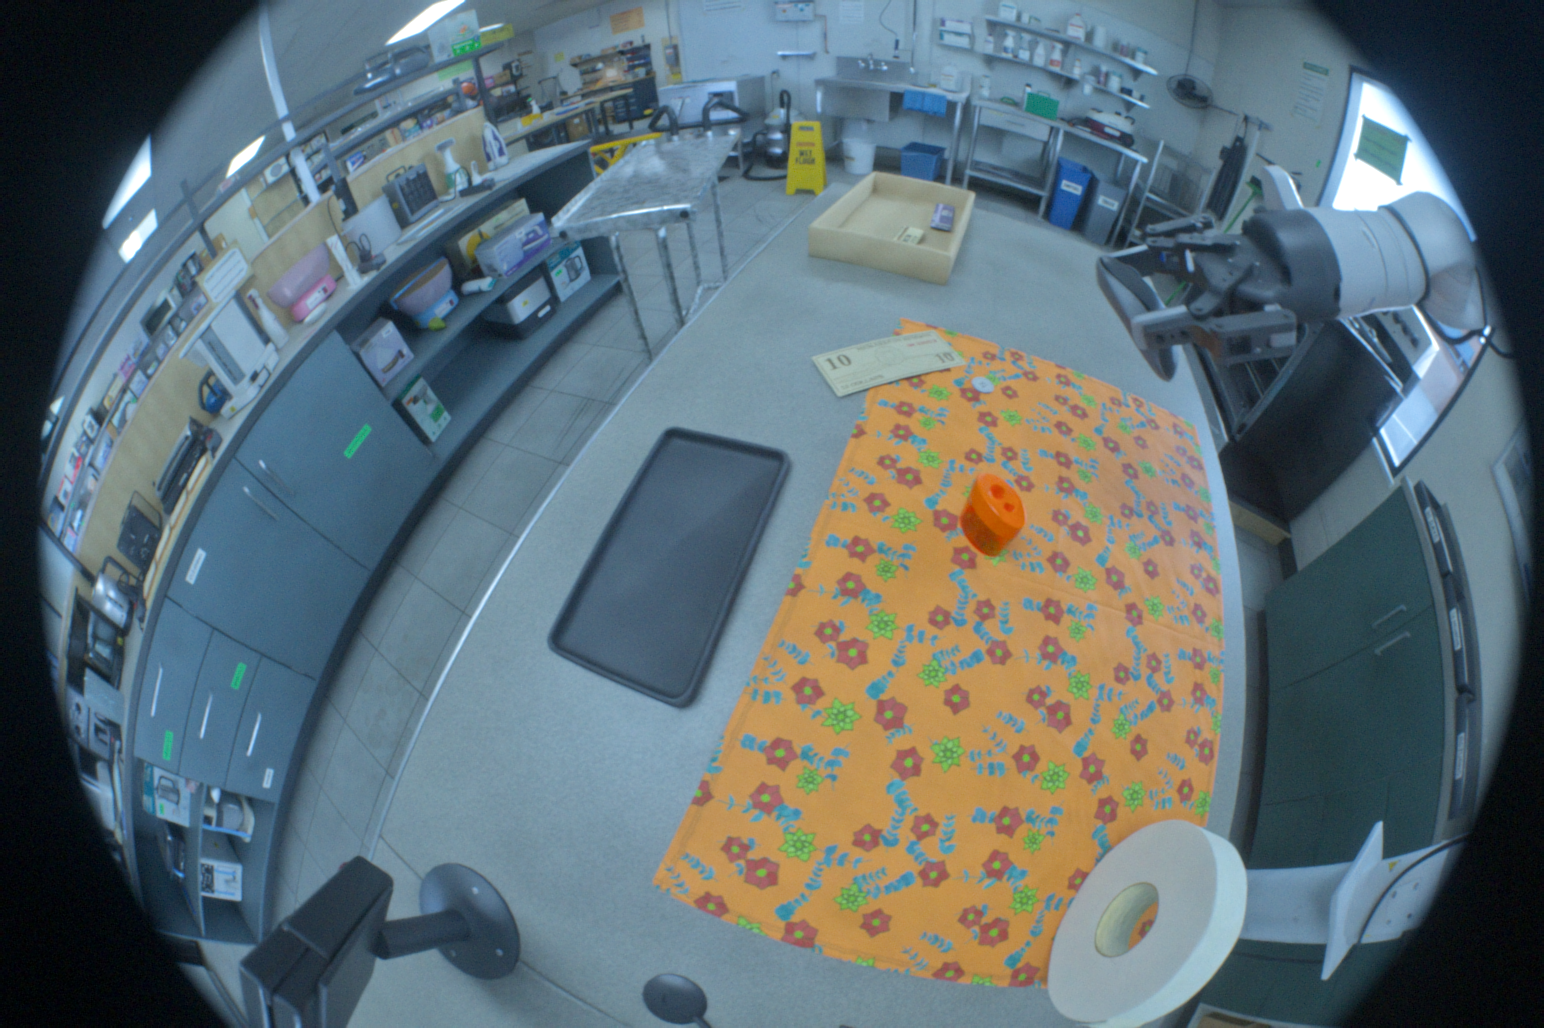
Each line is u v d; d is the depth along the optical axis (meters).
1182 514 0.352
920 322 0.495
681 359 0.472
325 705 1.089
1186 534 0.340
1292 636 0.872
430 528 1.481
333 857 0.784
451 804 0.246
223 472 0.588
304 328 0.835
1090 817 0.232
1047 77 2.059
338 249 0.762
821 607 0.325
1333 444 0.822
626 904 0.221
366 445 1.116
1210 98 1.310
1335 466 0.865
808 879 0.231
